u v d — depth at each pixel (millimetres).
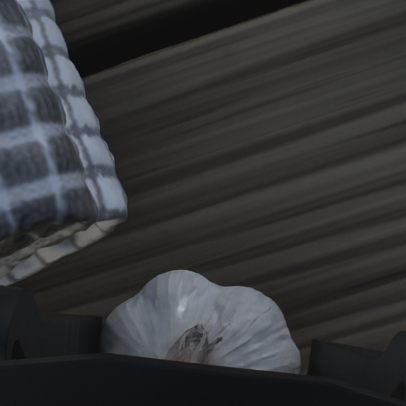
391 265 240
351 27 244
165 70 249
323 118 243
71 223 203
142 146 249
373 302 240
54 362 110
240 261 245
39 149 188
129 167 249
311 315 242
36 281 251
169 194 248
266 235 244
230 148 246
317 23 245
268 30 246
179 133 248
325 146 243
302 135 244
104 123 251
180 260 246
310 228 243
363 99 242
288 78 245
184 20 261
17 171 184
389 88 242
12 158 184
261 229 244
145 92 250
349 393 110
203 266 246
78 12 253
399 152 241
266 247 244
